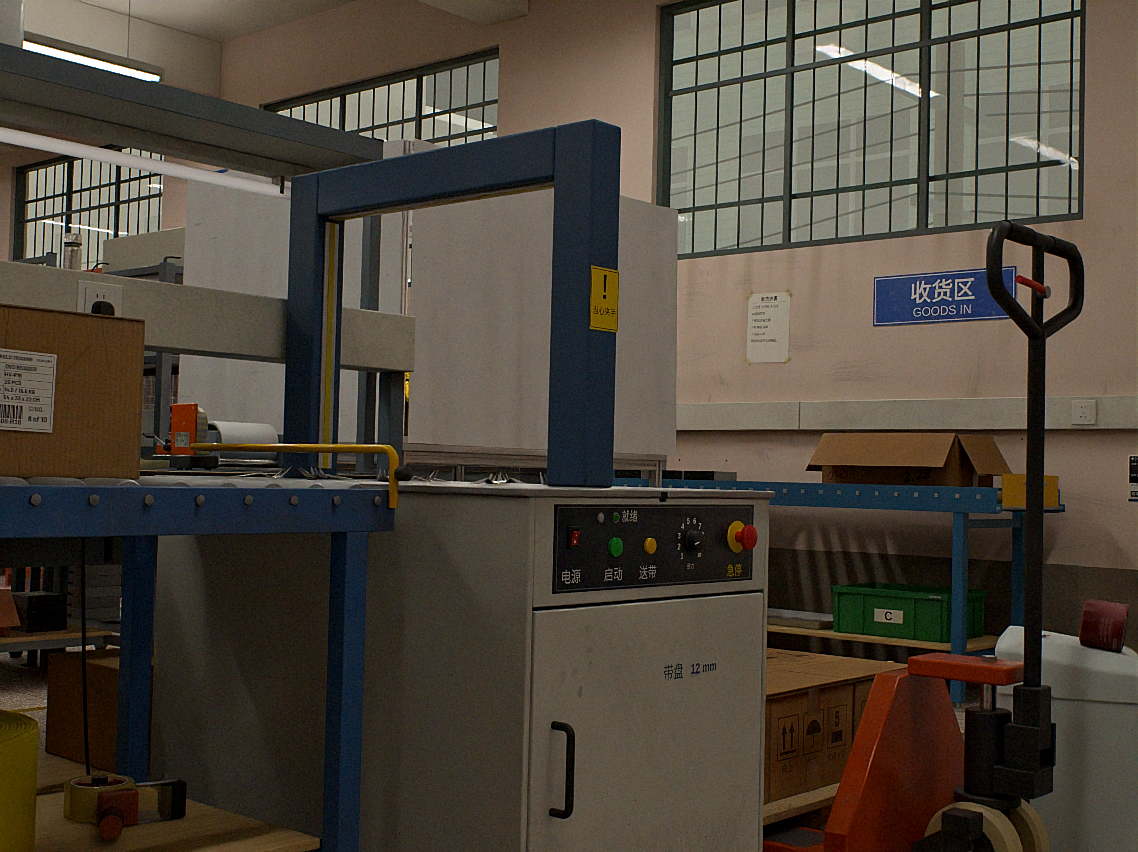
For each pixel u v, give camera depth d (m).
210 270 4.151
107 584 5.589
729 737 2.295
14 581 5.553
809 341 5.919
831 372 5.843
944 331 5.519
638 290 4.367
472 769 1.989
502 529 1.971
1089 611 2.844
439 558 2.051
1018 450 5.302
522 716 1.931
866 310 5.748
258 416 3.945
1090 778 2.800
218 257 4.124
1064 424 5.144
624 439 4.322
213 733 2.394
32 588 5.319
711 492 2.253
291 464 2.707
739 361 6.146
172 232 5.144
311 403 2.679
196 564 2.446
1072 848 2.809
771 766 2.808
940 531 5.495
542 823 1.954
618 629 2.081
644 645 2.128
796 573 5.907
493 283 3.868
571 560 2.003
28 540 2.759
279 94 8.384
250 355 2.706
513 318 3.917
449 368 3.754
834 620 5.215
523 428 3.984
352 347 2.895
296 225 2.728
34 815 1.825
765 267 6.078
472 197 2.456
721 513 2.281
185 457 2.857
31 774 1.798
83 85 2.559
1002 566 5.319
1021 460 5.293
